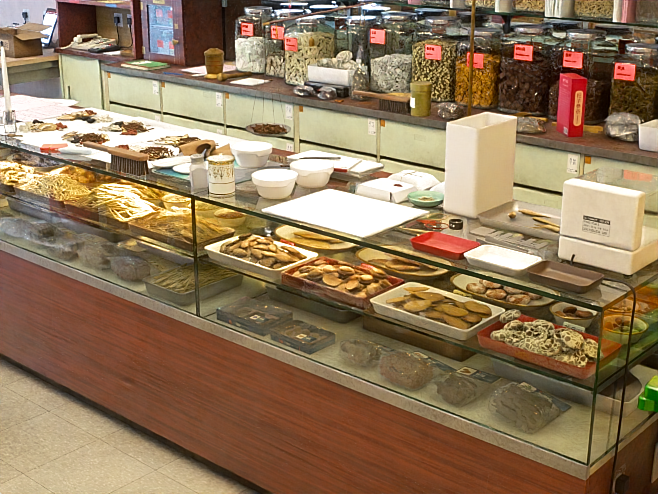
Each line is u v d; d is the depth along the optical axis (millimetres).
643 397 2258
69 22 6317
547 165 3937
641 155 3651
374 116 4433
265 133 3705
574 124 3905
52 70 6412
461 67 4444
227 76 5123
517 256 2436
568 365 2298
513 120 2811
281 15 5113
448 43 4555
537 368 2726
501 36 4407
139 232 3269
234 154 3269
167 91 5346
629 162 3705
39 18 6895
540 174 3967
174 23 5525
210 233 3202
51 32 6601
